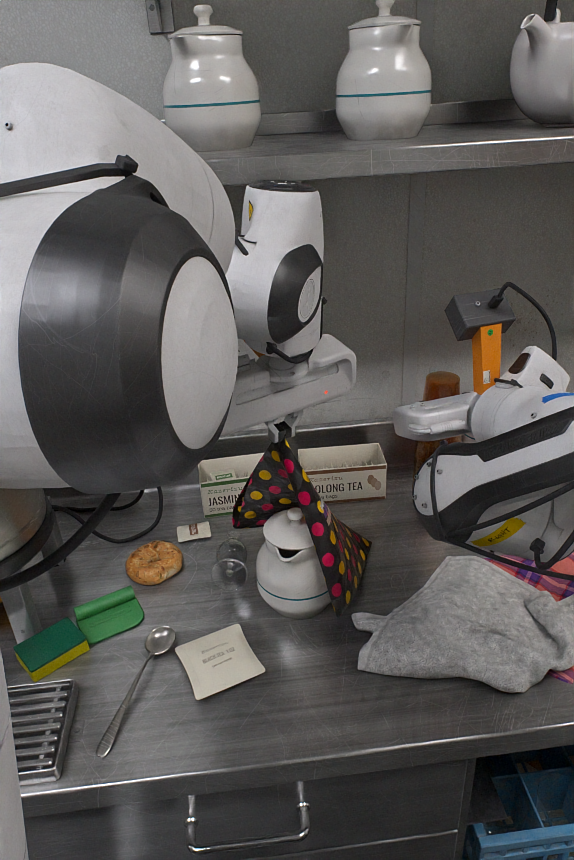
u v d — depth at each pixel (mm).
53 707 773
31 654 847
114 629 904
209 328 213
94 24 889
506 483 558
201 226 342
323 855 857
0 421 199
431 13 923
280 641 876
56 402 190
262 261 574
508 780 1072
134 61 915
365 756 730
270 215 604
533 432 549
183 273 207
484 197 1058
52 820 761
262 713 778
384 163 732
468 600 885
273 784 737
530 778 1076
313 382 787
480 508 590
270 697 798
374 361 1178
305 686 809
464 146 732
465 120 987
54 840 780
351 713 772
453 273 1114
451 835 867
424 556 1015
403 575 979
